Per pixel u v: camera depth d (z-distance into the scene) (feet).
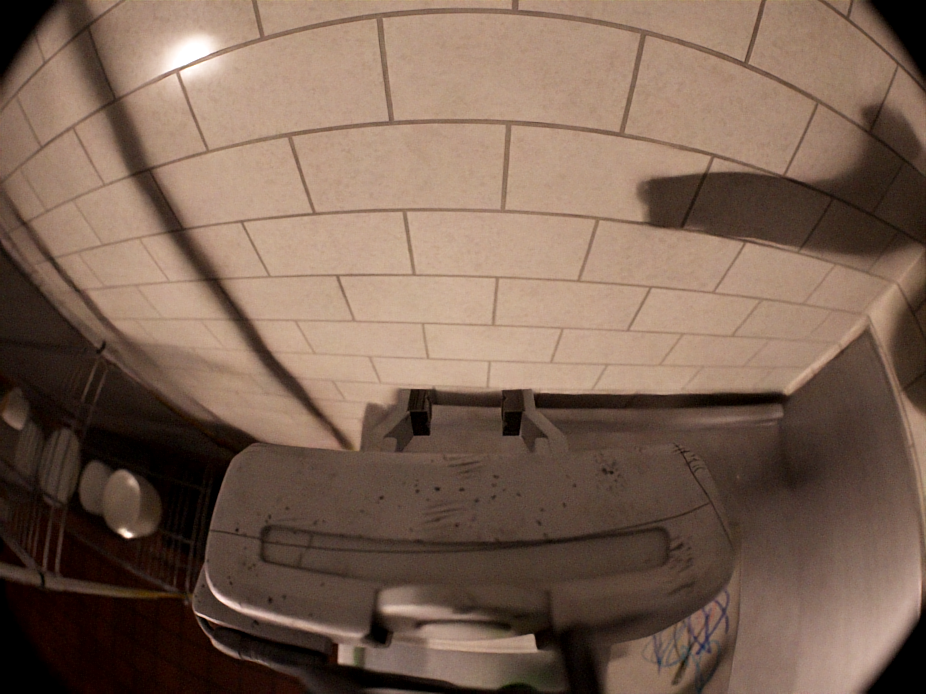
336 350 1.527
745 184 0.730
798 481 1.400
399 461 0.460
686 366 1.506
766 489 1.473
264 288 1.198
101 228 0.895
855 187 0.611
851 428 1.078
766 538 1.332
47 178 0.652
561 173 0.802
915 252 0.687
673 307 1.176
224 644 0.274
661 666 1.078
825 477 1.199
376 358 1.565
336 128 0.719
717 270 1.003
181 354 1.662
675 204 0.829
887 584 0.585
